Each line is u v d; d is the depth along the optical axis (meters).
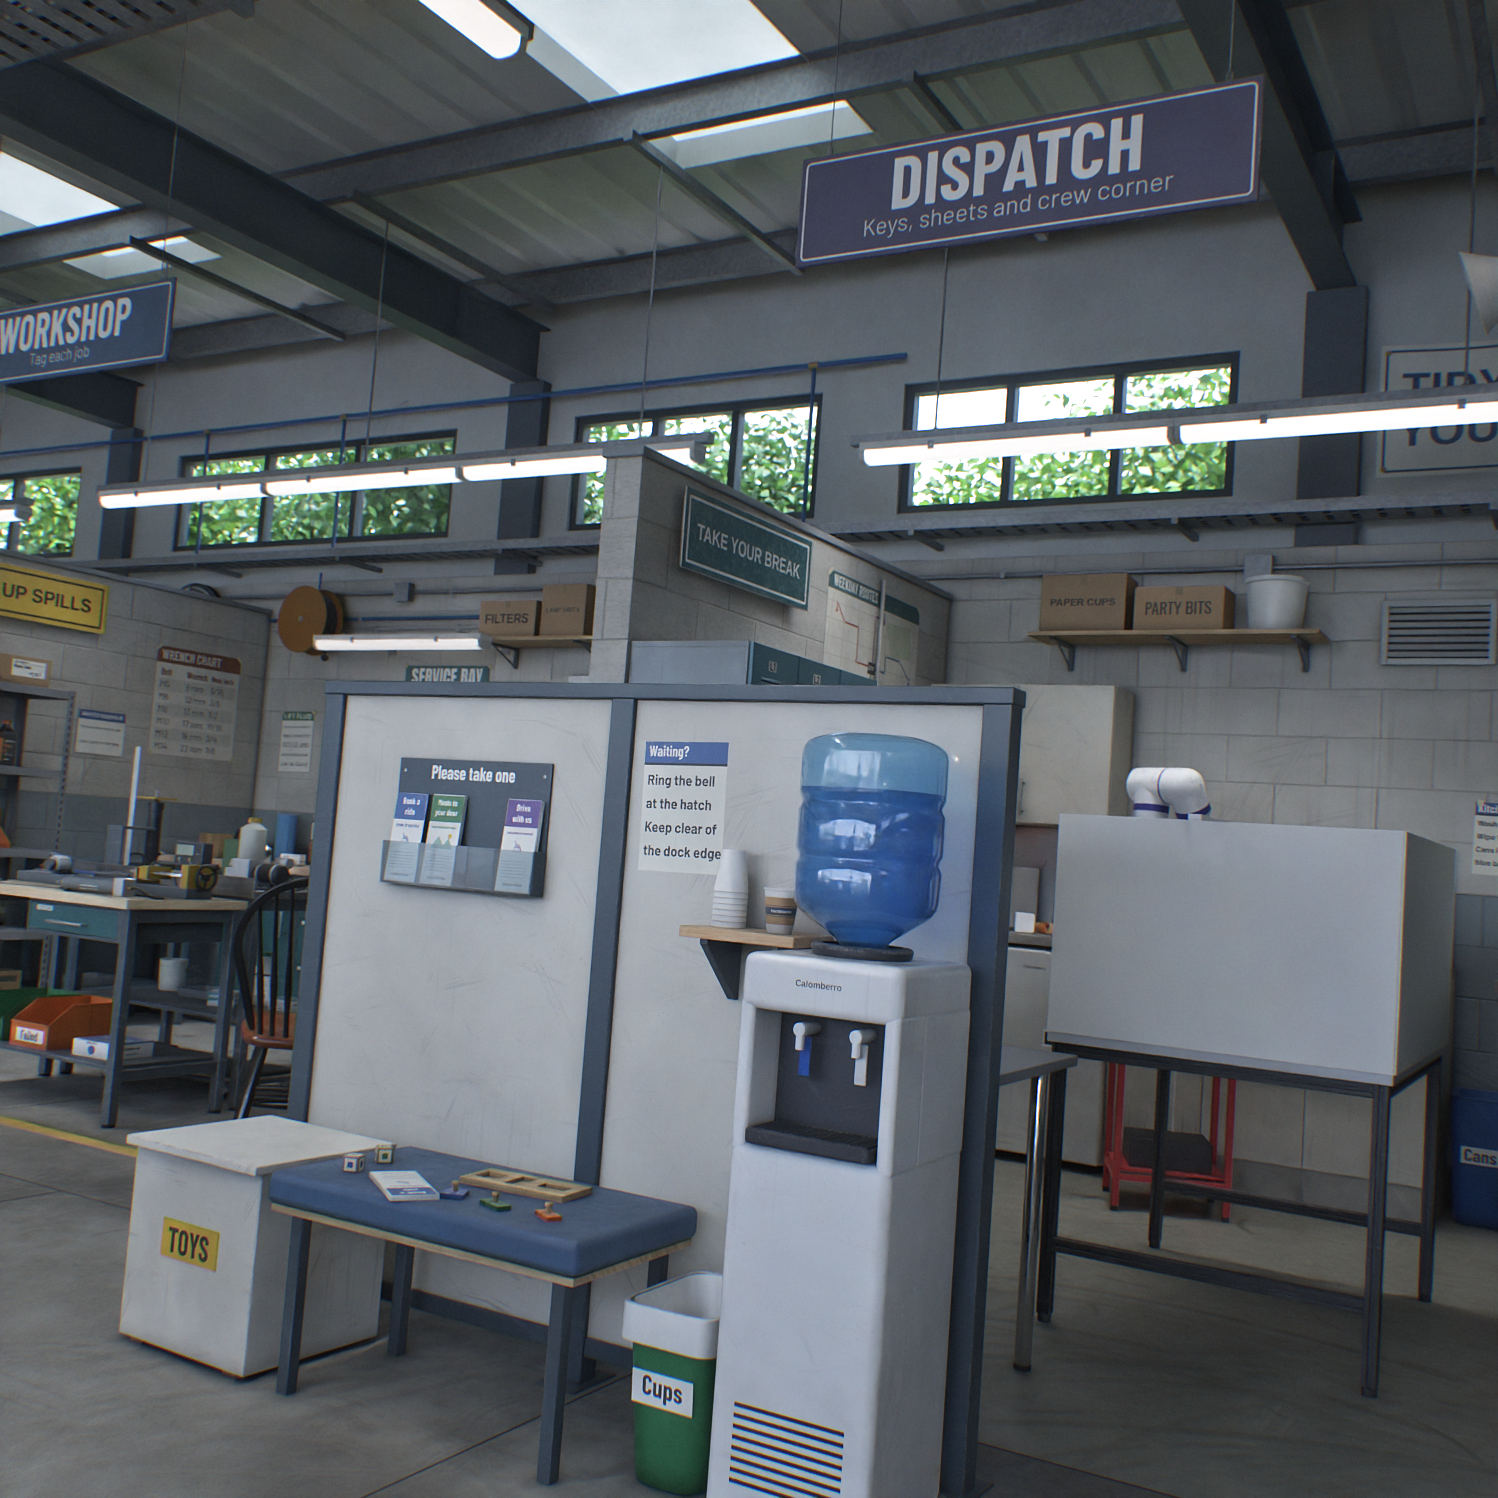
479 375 8.829
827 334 7.691
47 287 8.968
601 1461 2.840
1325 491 6.329
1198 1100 5.777
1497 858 5.872
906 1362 2.592
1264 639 6.233
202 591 9.607
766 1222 2.612
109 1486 2.583
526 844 3.413
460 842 3.520
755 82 5.896
